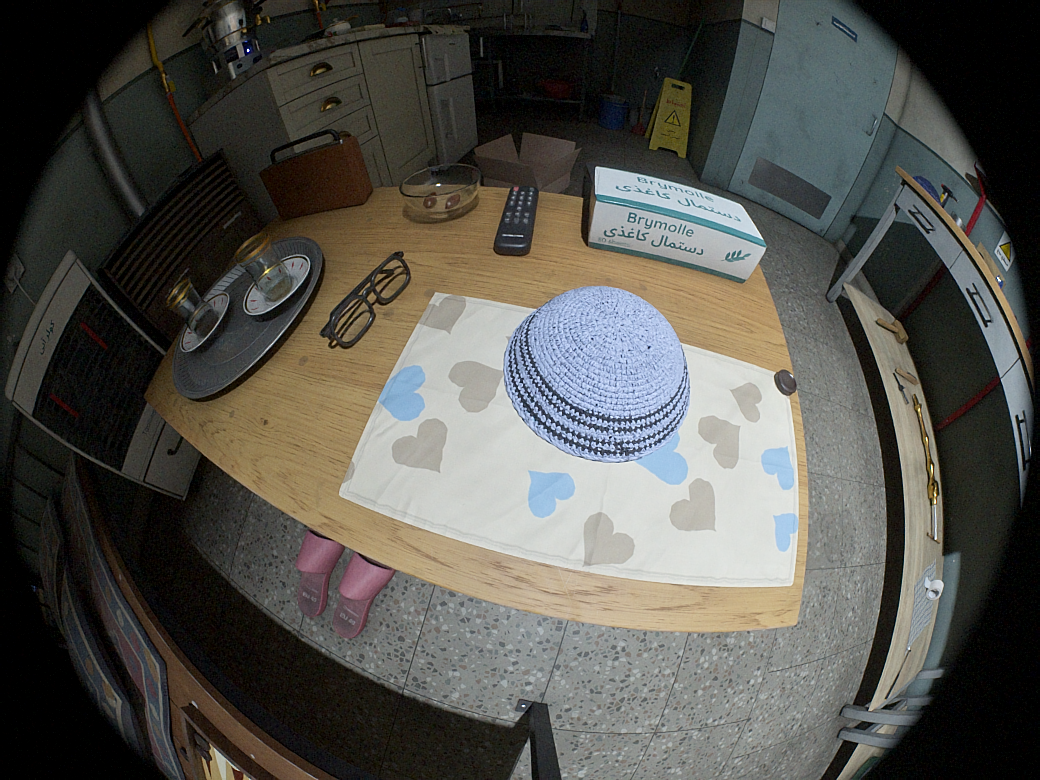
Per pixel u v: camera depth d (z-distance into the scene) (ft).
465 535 0.709
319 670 1.543
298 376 0.943
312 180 1.303
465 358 0.945
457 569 0.672
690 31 3.697
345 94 2.067
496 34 4.636
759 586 0.584
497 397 0.879
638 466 0.774
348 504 0.745
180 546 1.879
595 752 1.231
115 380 1.136
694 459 0.773
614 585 0.640
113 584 0.463
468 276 1.125
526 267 1.141
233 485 2.264
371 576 1.808
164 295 1.563
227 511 2.135
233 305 1.158
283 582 1.884
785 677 1.248
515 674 1.630
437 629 1.798
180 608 1.528
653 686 1.493
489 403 0.872
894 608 1.086
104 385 1.016
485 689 1.571
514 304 1.049
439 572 0.668
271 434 0.842
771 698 1.171
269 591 1.828
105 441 1.249
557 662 1.666
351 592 1.679
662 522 0.702
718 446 0.786
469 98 4.232
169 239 1.415
